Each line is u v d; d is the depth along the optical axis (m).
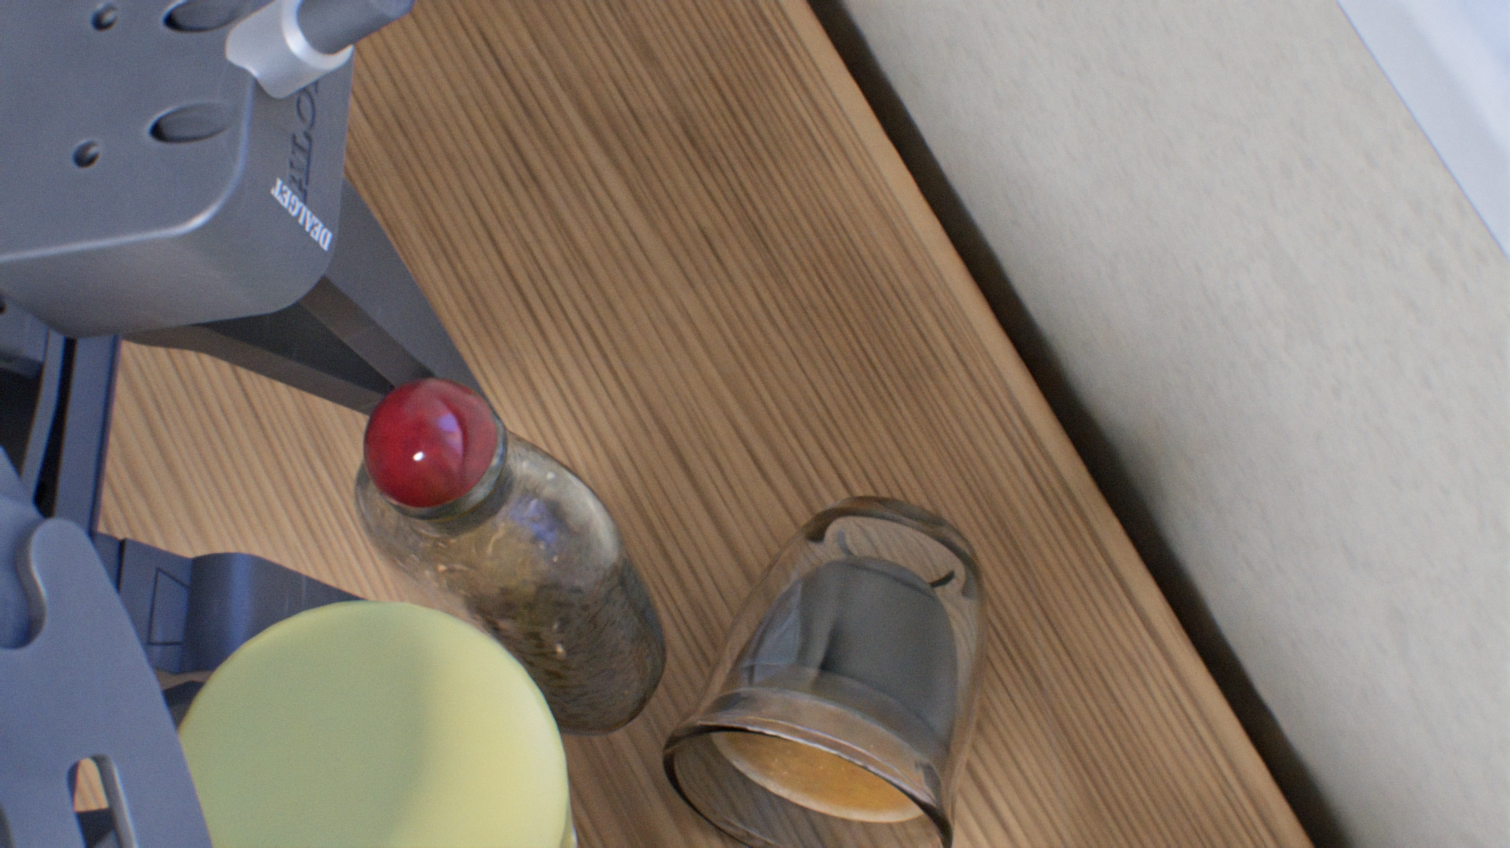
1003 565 0.676
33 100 0.401
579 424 0.685
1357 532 0.592
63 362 0.479
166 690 0.507
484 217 0.702
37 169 0.396
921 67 0.715
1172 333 0.638
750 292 0.698
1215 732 0.664
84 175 0.393
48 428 0.450
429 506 0.504
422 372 0.536
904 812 0.637
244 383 0.686
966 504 0.681
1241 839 0.656
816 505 0.680
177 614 0.476
